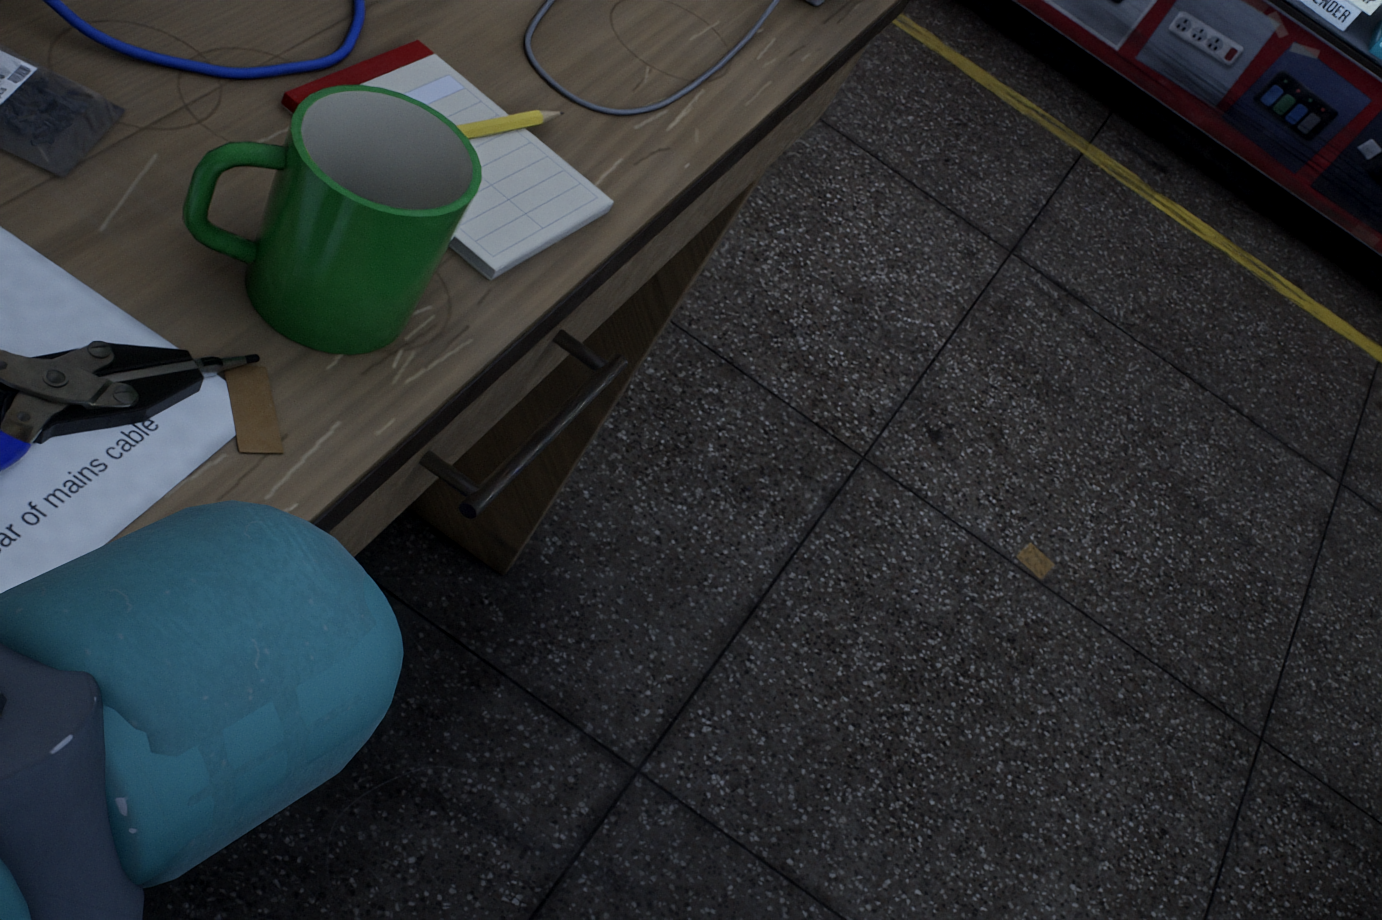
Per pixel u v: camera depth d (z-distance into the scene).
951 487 2.120
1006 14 2.946
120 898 0.095
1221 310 2.673
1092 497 2.228
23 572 0.609
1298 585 2.297
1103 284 2.574
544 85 0.929
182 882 1.389
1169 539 2.241
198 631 0.098
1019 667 1.966
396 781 1.530
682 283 1.415
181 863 0.099
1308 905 1.919
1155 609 2.137
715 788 1.675
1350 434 2.601
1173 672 2.075
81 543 0.626
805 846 1.676
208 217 0.759
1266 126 2.829
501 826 1.547
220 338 0.718
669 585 1.818
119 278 0.715
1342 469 2.528
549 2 0.976
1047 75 2.928
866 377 2.187
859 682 1.845
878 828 1.729
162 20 0.830
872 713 1.825
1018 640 1.994
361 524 0.790
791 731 1.761
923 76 2.744
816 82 1.071
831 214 2.387
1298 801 2.022
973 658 1.943
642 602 1.787
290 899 1.418
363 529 0.803
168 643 0.096
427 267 0.716
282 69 0.837
